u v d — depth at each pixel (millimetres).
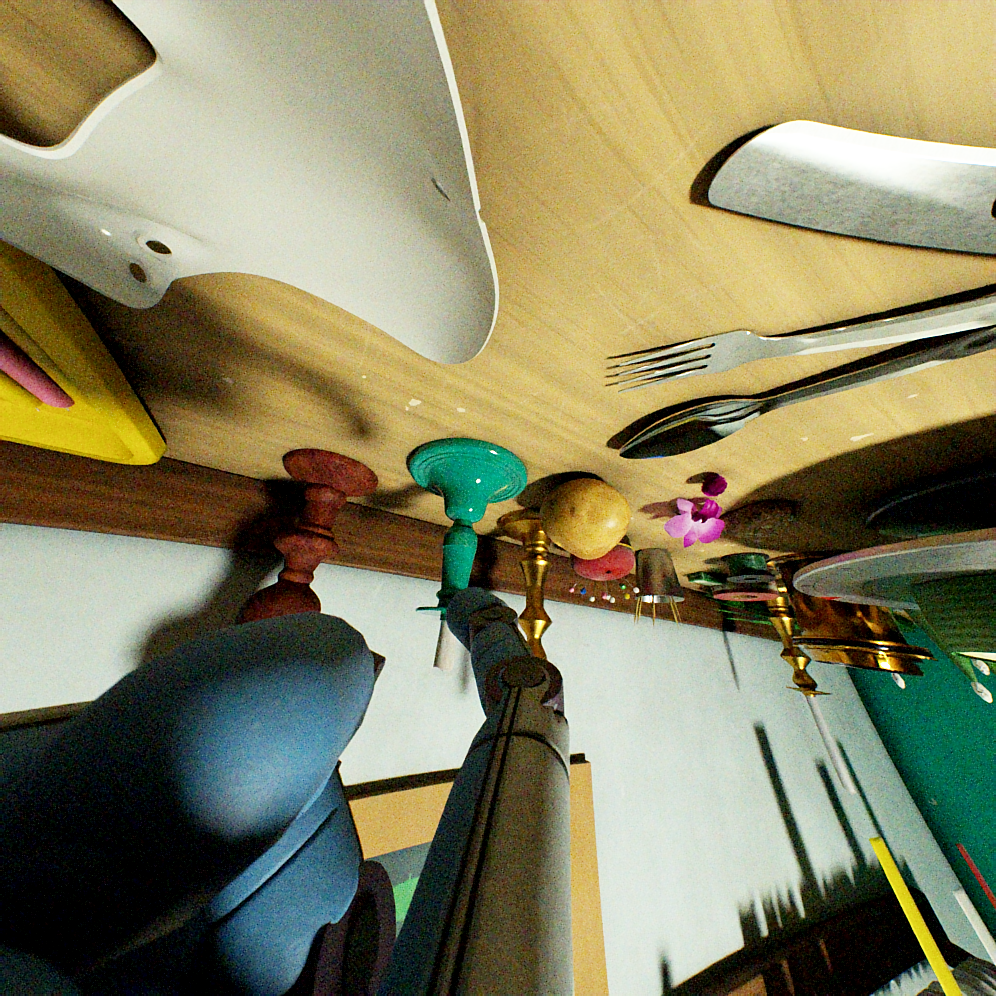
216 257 124
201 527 286
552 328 151
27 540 254
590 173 105
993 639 224
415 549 379
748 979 431
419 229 100
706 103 94
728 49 88
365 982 54
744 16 85
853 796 720
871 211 108
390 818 293
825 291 133
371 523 362
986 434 206
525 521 344
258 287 146
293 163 96
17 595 245
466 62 90
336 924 54
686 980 403
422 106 56
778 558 433
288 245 122
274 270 132
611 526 242
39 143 118
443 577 233
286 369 187
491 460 243
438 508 360
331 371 185
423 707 342
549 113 95
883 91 95
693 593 660
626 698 492
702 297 136
